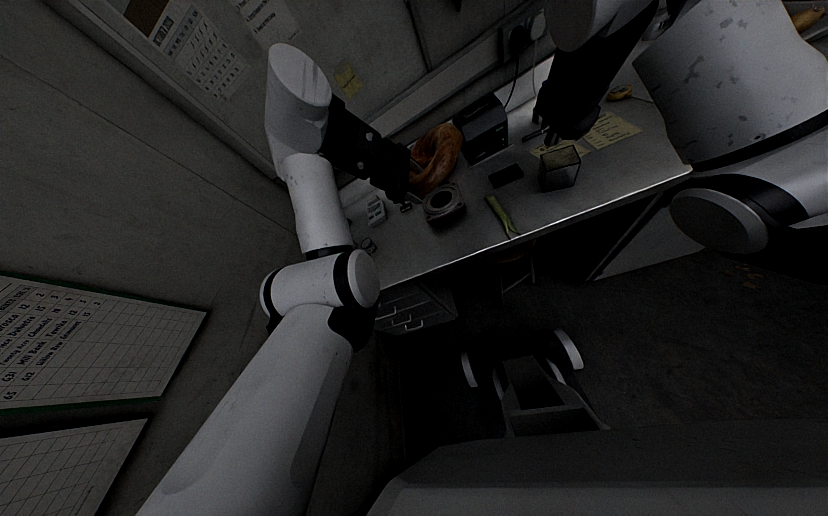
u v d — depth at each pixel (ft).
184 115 2.212
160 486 0.316
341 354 0.590
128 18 1.668
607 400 2.817
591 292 3.532
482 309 4.289
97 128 1.577
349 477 2.450
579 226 2.902
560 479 0.179
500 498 0.174
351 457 2.573
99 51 1.754
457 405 3.631
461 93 2.466
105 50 1.795
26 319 1.052
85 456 1.063
